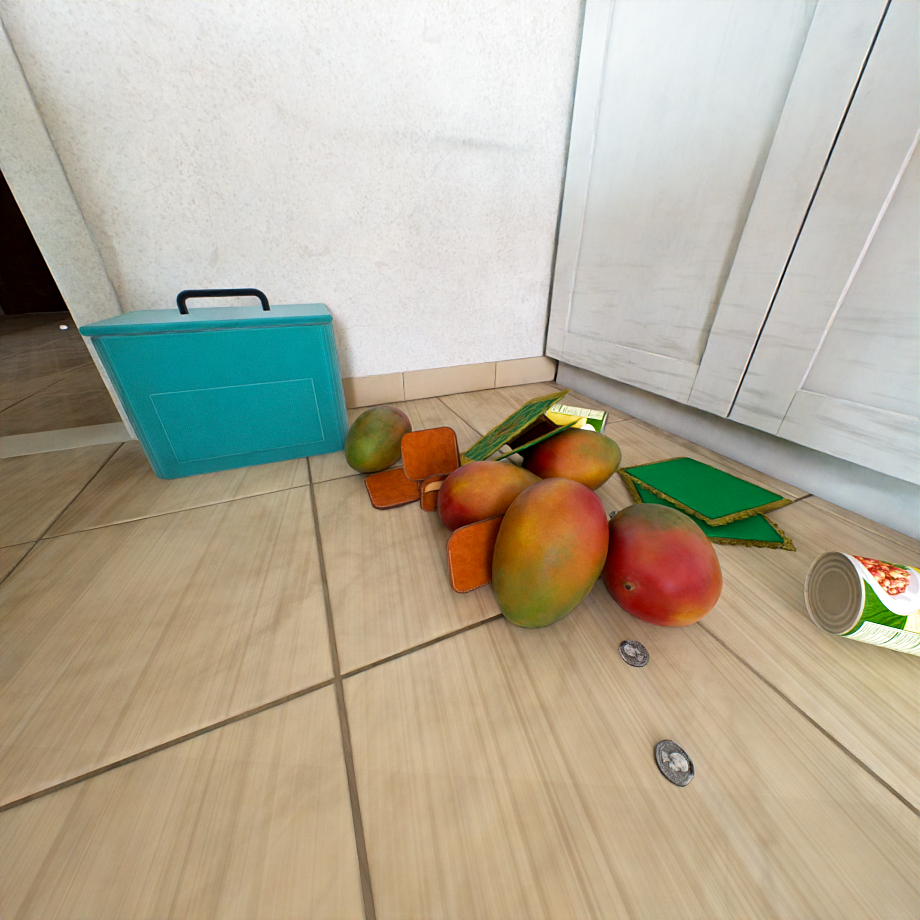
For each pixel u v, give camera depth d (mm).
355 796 240
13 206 2334
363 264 749
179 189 597
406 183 716
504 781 245
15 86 485
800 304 474
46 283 2540
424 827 225
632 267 700
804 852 215
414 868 210
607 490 555
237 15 540
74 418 825
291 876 207
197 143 582
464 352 925
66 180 539
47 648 331
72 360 1322
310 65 592
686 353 635
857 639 317
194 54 540
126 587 393
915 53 357
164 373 518
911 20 356
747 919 193
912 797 237
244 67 565
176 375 524
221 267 662
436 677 306
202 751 261
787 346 495
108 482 582
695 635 340
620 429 755
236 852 216
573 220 804
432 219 762
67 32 489
